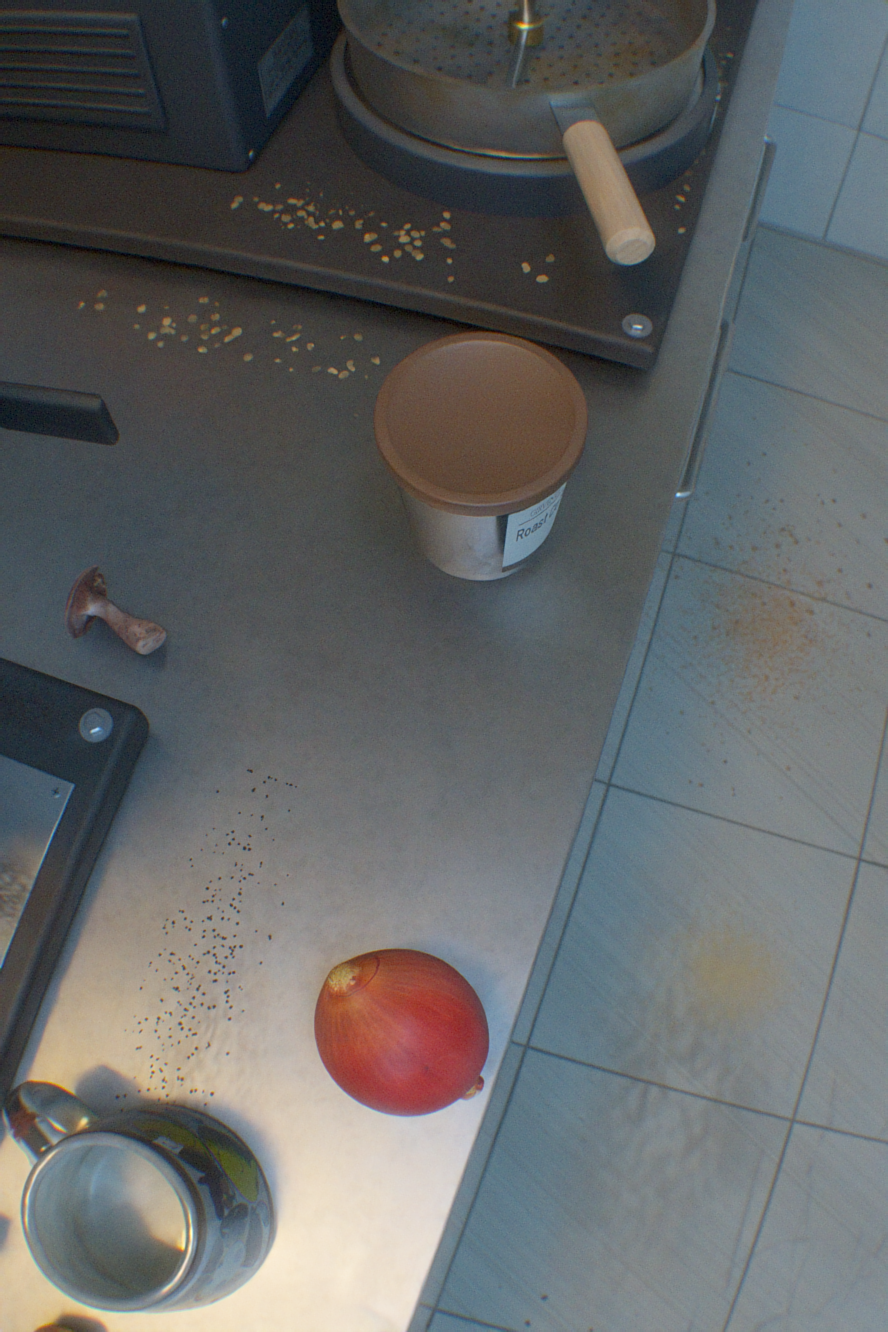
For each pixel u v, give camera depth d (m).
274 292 0.651
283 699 0.548
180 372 0.629
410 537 0.582
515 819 0.523
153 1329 0.429
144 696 0.550
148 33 0.552
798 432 1.554
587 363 0.625
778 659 1.417
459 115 0.581
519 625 0.561
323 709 0.546
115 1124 0.399
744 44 0.713
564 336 0.604
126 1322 0.430
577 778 0.530
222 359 0.632
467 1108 0.471
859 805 1.339
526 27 0.617
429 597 0.568
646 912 1.295
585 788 0.528
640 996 1.256
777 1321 1.094
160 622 0.566
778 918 1.287
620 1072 1.222
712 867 1.314
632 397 0.615
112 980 0.495
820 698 1.395
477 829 0.522
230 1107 0.472
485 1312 1.113
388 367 0.626
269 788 0.531
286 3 0.607
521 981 0.493
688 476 0.727
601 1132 1.195
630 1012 1.249
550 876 0.512
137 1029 0.486
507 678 0.551
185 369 0.630
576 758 0.534
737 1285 1.115
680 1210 1.155
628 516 0.585
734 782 1.355
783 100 1.479
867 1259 1.117
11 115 0.637
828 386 1.587
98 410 0.421
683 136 0.613
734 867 1.313
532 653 0.555
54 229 0.649
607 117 0.579
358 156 0.655
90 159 0.669
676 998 1.254
